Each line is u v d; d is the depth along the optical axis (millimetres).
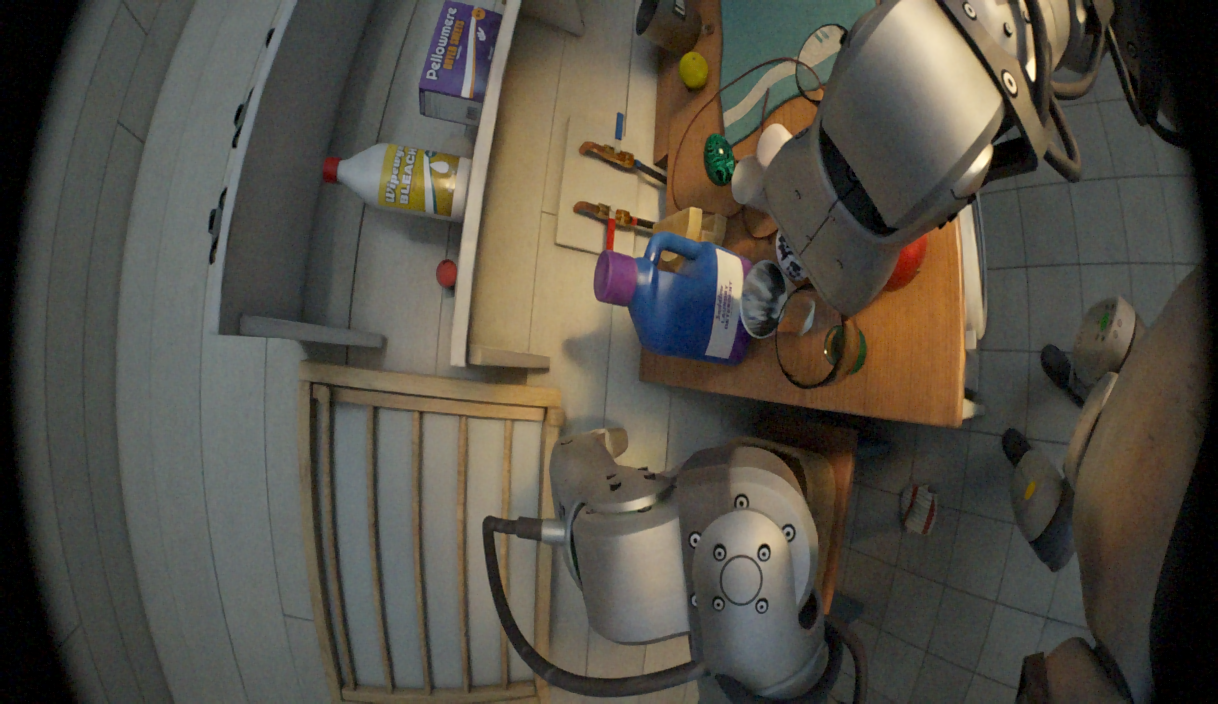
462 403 652
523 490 739
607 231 745
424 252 647
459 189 504
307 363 504
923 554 799
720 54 639
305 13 295
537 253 757
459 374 686
